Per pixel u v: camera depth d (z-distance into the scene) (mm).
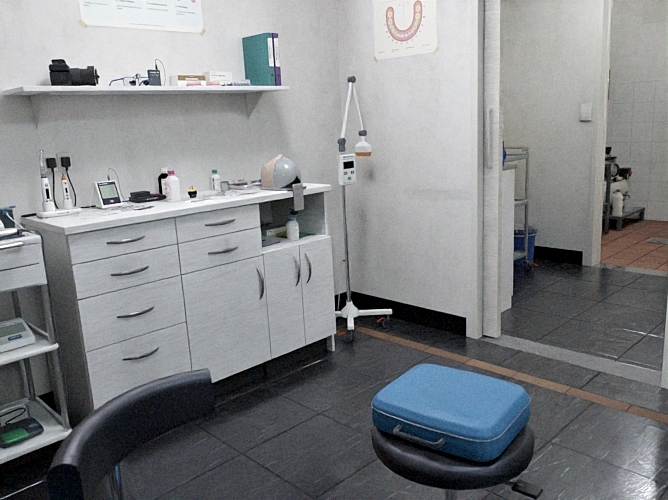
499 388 1292
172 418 995
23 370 2447
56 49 2387
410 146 3224
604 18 4077
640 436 2144
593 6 4092
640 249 4889
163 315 2341
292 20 3209
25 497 1981
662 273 4166
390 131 3305
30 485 2048
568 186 4460
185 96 2815
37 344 2076
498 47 2806
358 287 3731
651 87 5842
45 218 2254
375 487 1933
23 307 2417
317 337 2966
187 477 2044
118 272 2188
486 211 3023
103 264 2144
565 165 4446
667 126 5806
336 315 3391
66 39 2409
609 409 2346
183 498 1929
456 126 2991
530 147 4620
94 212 2335
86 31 2460
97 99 2526
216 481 2012
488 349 3002
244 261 2589
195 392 1012
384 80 3267
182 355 2425
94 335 2153
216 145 2968
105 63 2531
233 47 2968
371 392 2602
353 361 2944
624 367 2713
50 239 2176
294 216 3101
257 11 3043
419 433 1205
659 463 1978
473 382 1332
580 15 4165
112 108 2576
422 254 3307
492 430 1144
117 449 903
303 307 2874
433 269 3271
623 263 4483
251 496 1920
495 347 3023
